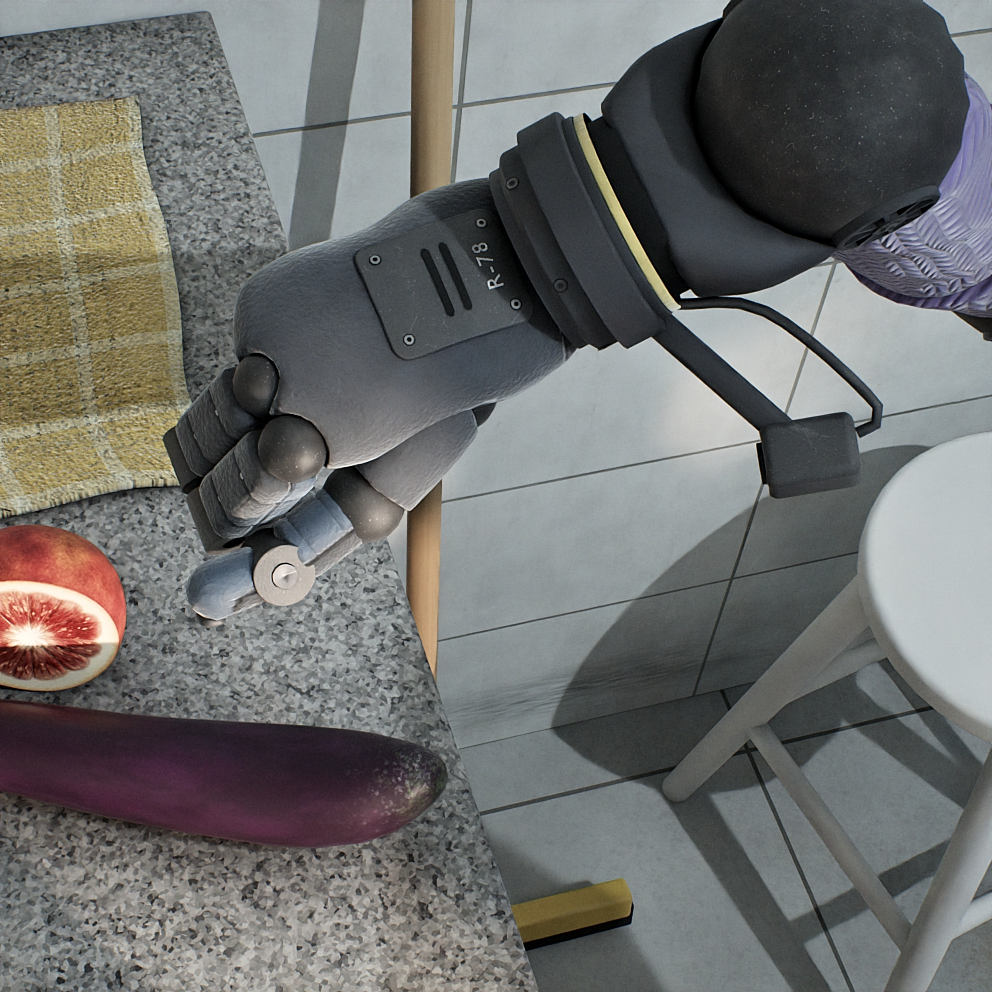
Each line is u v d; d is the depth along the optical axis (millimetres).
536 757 1806
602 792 1790
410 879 736
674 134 498
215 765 711
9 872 724
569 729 1828
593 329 506
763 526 1646
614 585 1650
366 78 1112
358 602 810
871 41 470
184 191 948
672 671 1807
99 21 1025
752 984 1687
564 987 1671
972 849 1439
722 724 1683
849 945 1717
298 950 715
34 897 719
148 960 708
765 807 1794
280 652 792
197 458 524
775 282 505
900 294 692
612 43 1147
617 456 1496
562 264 493
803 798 1617
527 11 1108
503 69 1138
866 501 1663
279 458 496
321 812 704
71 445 842
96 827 738
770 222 501
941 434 1612
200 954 711
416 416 504
